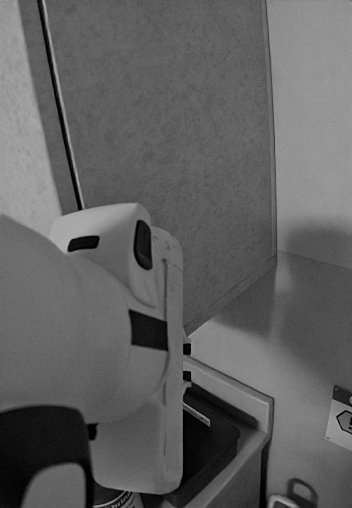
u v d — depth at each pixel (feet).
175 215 1.365
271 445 2.661
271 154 1.733
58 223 0.850
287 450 2.559
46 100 0.934
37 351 0.421
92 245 0.761
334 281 1.806
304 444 2.411
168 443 0.906
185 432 2.620
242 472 2.382
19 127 1.016
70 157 1.033
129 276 0.697
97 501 1.717
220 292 1.677
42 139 0.959
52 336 0.442
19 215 1.244
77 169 1.043
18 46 0.869
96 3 0.951
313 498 2.576
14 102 0.984
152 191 1.261
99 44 0.992
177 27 1.171
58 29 0.898
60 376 0.465
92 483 0.460
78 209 1.110
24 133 1.009
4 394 0.391
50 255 0.487
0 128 1.102
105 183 1.120
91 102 1.022
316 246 1.803
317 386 2.139
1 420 0.373
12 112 1.012
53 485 0.400
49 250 0.494
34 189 1.094
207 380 2.742
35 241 0.475
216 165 1.466
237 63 1.423
